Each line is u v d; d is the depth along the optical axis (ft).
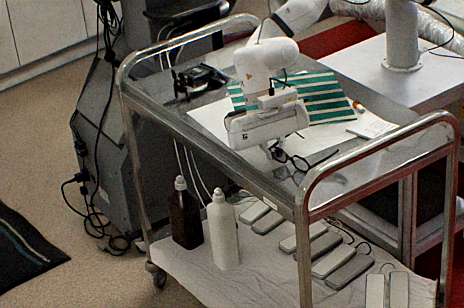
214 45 9.525
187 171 10.187
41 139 12.684
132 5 9.474
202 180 10.371
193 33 8.537
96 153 9.991
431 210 9.582
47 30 13.794
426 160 7.185
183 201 8.934
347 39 14.280
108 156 9.858
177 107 8.041
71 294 10.005
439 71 8.740
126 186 9.828
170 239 9.415
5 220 11.183
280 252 9.108
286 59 6.941
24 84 14.099
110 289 10.012
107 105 9.853
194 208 9.002
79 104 10.292
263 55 6.845
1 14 13.158
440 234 9.518
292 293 8.616
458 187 10.915
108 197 10.407
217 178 10.478
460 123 11.049
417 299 8.367
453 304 9.335
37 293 10.070
